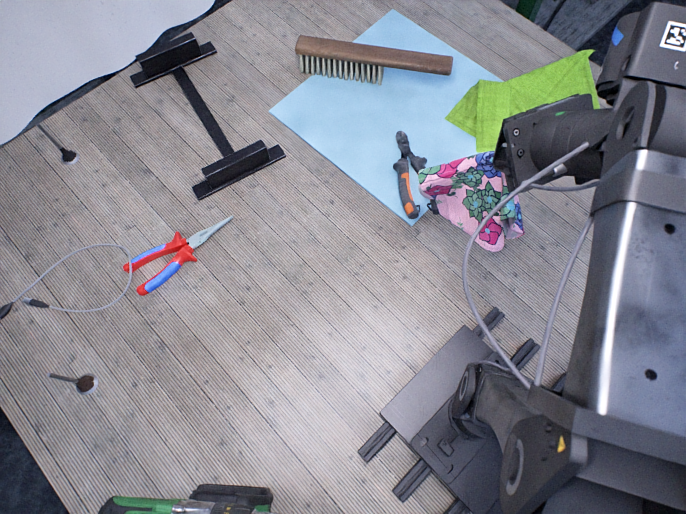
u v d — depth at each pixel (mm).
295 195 865
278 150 893
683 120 305
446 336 764
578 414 257
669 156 300
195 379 742
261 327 772
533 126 476
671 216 295
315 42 913
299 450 701
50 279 807
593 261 318
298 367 747
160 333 770
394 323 773
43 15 830
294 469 692
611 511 298
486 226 660
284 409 723
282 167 888
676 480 267
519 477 319
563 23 1950
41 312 785
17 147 909
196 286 800
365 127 917
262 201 861
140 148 907
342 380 739
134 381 741
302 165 890
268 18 1033
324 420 717
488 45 998
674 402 266
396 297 790
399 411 696
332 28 1020
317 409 723
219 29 1022
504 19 1026
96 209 857
